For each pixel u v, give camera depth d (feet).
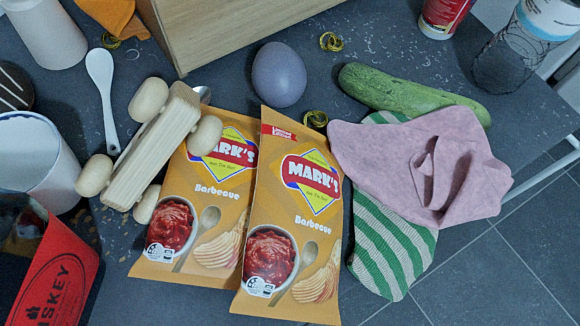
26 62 1.459
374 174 1.272
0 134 1.055
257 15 1.387
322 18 1.625
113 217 1.228
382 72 1.379
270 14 1.417
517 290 4.150
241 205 1.112
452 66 1.553
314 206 1.093
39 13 1.252
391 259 1.192
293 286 1.019
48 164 1.215
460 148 1.284
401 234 1.219
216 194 1.097
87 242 1.191
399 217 1.253
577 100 1.575
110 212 1.234
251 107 1.424
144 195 1.149
